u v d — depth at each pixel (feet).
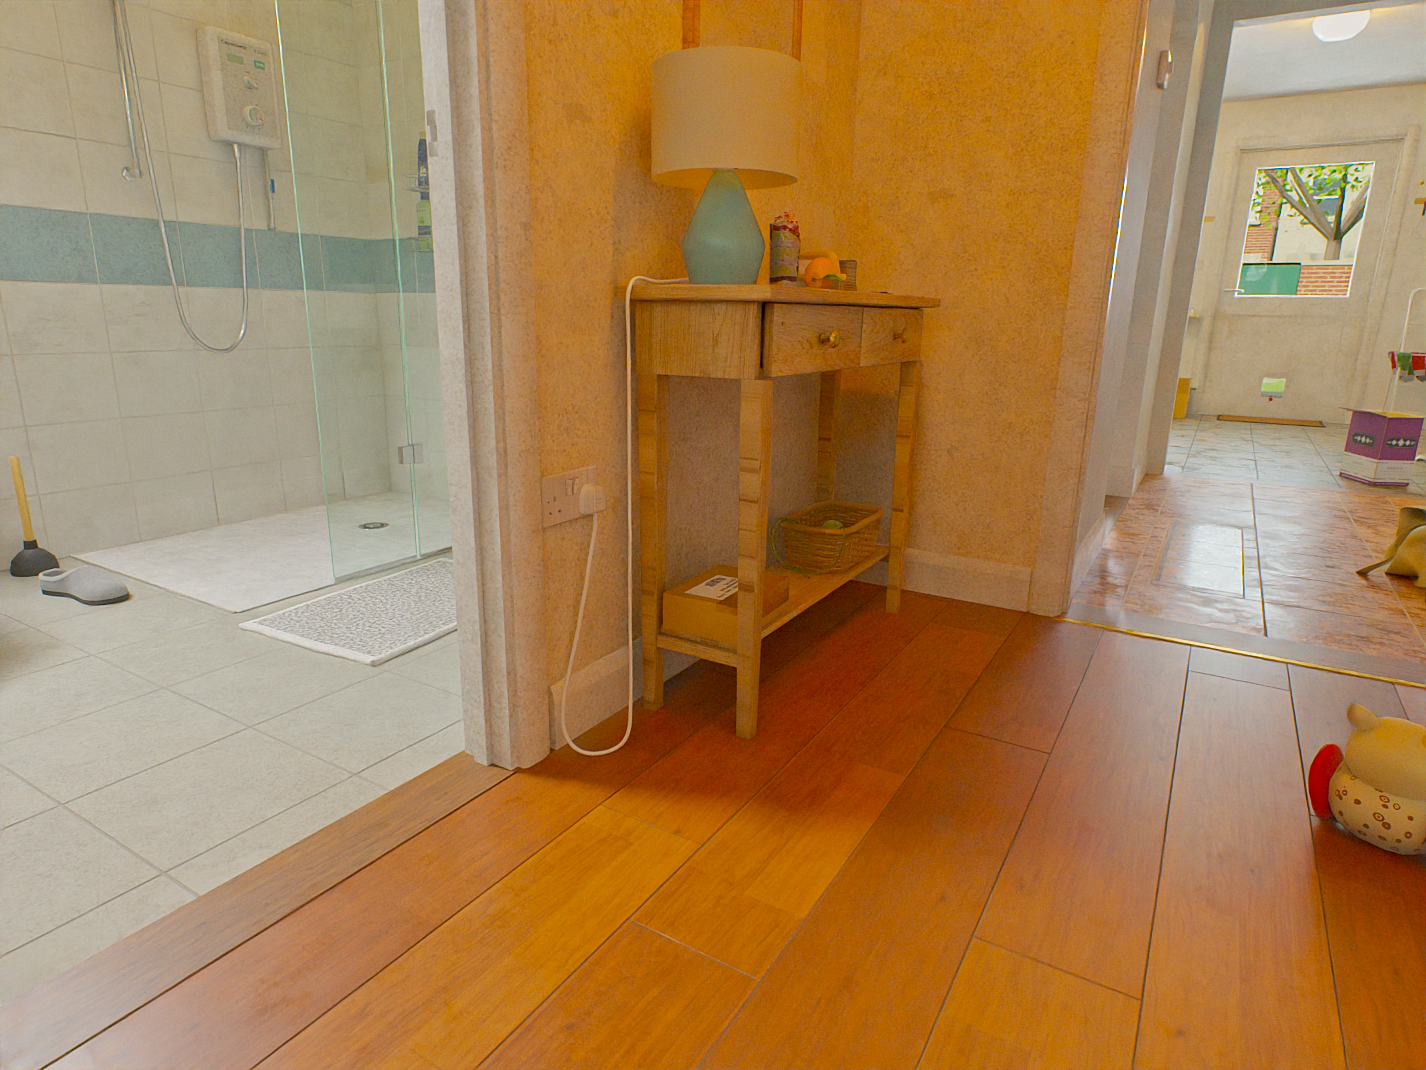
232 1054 2.860
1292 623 7.129
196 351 9.143
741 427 4.586
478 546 4.374
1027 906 3.644
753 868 3.868
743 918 3.548
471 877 3.771
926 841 4.087
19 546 8.030
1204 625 7.046
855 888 3.743
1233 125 21.376
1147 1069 2.863
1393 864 3.973
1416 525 8.436
